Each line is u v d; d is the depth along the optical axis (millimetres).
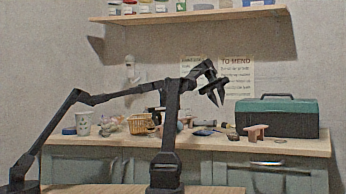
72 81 1714
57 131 1624
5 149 1387
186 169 1310
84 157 1451
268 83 1652
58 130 1629
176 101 1053
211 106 1743
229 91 1710
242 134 1382
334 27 1561
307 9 1598
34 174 1511
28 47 1484
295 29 1614
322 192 1150
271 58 1648
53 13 1615
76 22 1751
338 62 1554
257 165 1217
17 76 1434
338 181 1554
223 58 1720
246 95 1683
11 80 1409
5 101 1385
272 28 1648
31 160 1075
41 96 1541
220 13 1532
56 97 1619
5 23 1393
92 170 1438
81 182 1453
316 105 1306
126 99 1896
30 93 1489
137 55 1877
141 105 1868
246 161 1230
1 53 1373
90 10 1853
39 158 1533
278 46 1638
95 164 1434
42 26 1554
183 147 1284
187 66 1782
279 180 1201
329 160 1566
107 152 1409
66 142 1444
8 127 1397
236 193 1145
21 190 1047
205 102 1753
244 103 1381
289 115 1327
